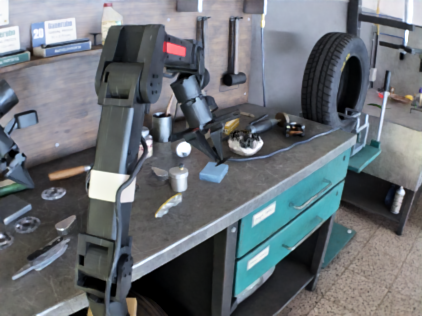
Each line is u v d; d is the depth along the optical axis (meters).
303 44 2.013
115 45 0.474
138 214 0.816
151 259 0.683
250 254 1.018
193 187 0.944
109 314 0.464
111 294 0.474
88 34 1.011
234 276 1.010
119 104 0.462
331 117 1.599
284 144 1.243
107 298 0.455
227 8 1.417
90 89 1.090
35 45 0.877
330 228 1.562
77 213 0.804
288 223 1.162
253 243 1.007
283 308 1.625
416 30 2.653
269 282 1.642
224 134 1.313
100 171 0.469
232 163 1.087
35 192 0.880
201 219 0.808
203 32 1.316
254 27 1.633
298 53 2.001
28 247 0.669
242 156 1.137
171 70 0.716
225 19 1.431
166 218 0.807
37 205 0.822
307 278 1.661
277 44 1.816
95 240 0.461
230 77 1.507
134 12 1.104
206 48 1.347
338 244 2.079
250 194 0.918
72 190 0.902
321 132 1.377
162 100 1.336
